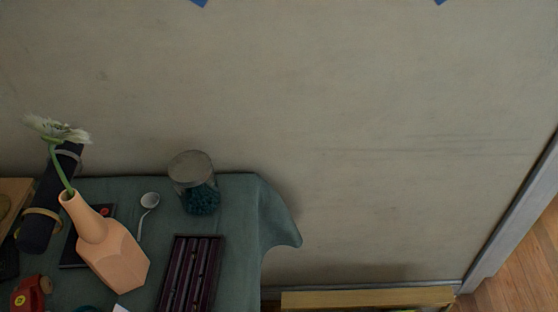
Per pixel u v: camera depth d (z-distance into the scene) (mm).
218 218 787
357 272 1275
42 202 606
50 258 735
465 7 596
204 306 648
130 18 606
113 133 796
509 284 1413
